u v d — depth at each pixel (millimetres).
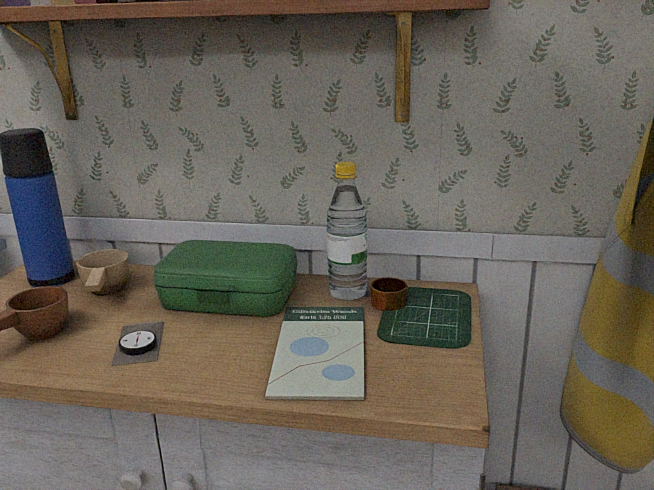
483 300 1053
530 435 1135
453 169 979
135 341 856
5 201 1168
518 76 908
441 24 902
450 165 977
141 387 774
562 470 1149
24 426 851
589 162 934
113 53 1017
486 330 1073
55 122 1085
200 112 1025
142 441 818
